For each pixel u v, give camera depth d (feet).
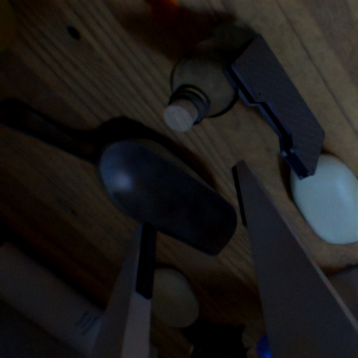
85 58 1.031
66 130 1.188
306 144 0.892
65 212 1.418
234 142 1.113
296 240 0.337
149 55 0.995
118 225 1.413
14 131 1.225
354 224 1.085
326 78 0.955
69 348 1.913
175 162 1.046
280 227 0.359
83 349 1.649
